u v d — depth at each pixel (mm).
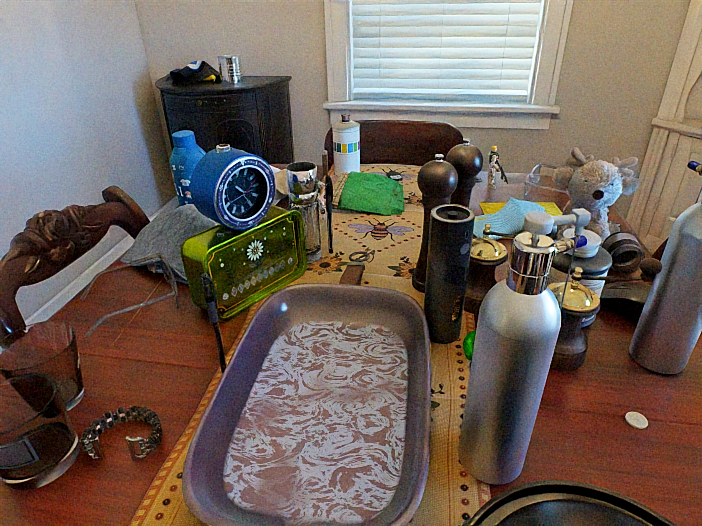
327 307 687
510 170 2334
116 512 455
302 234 778
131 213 979
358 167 1173
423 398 509
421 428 479
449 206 596
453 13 2047
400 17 2110
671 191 2137
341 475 473
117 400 579
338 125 1118
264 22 2188
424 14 2068
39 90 1742
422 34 2115
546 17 1964
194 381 604
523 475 479
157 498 465
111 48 2111
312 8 2122
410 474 453
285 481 469
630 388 575
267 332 643
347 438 511
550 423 533
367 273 811
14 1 1607
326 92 2301
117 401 577
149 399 579
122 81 2204
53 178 1841
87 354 654
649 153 2153
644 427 522
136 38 2280
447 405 558
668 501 450
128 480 485
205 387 594
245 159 650
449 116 2238
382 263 838
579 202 843
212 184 632
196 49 2306
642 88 2046
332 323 679
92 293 781
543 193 1088
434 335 647
